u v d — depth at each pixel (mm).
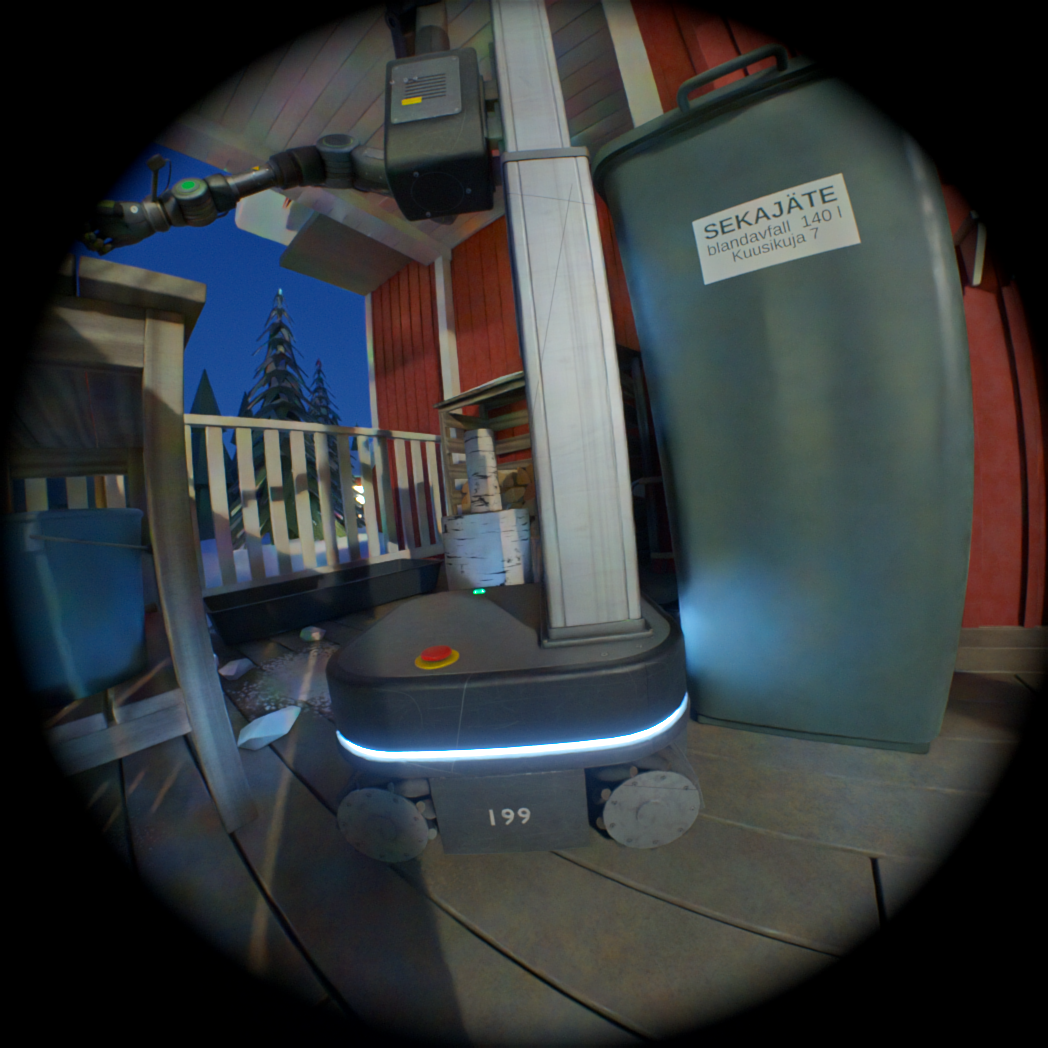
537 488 383
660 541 1977
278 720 607
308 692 792
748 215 413
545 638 390
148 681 380
